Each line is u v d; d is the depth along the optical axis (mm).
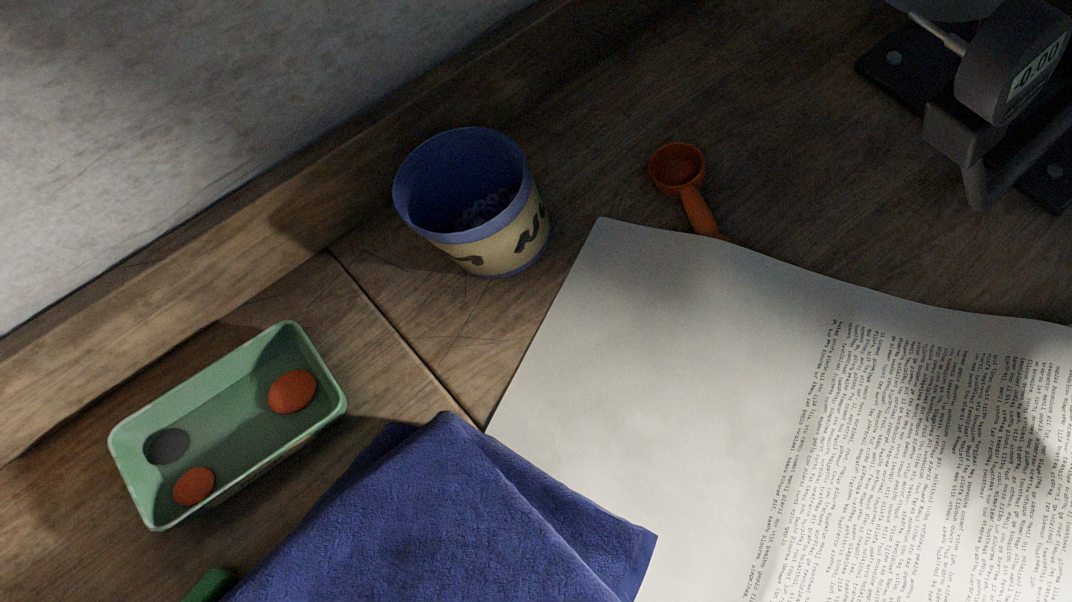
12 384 468
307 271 565
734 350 536
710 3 693
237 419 510
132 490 474
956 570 470
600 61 660
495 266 544
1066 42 358
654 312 548
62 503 488
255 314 549
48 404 493
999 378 503
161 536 479
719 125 629
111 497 490
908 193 599
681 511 486
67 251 464
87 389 506
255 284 549
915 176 606
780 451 504
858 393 522
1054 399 486
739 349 537
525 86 618
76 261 472
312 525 442
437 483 464
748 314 545
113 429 492
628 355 535
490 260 534
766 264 554
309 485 493
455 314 550
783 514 484
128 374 521
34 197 434
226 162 501
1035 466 476
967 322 537
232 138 494
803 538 477
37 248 451
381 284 560
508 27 583
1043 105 624
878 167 610
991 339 522
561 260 570
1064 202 581
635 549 465
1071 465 470
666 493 491
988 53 331
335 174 541
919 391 521
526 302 554
